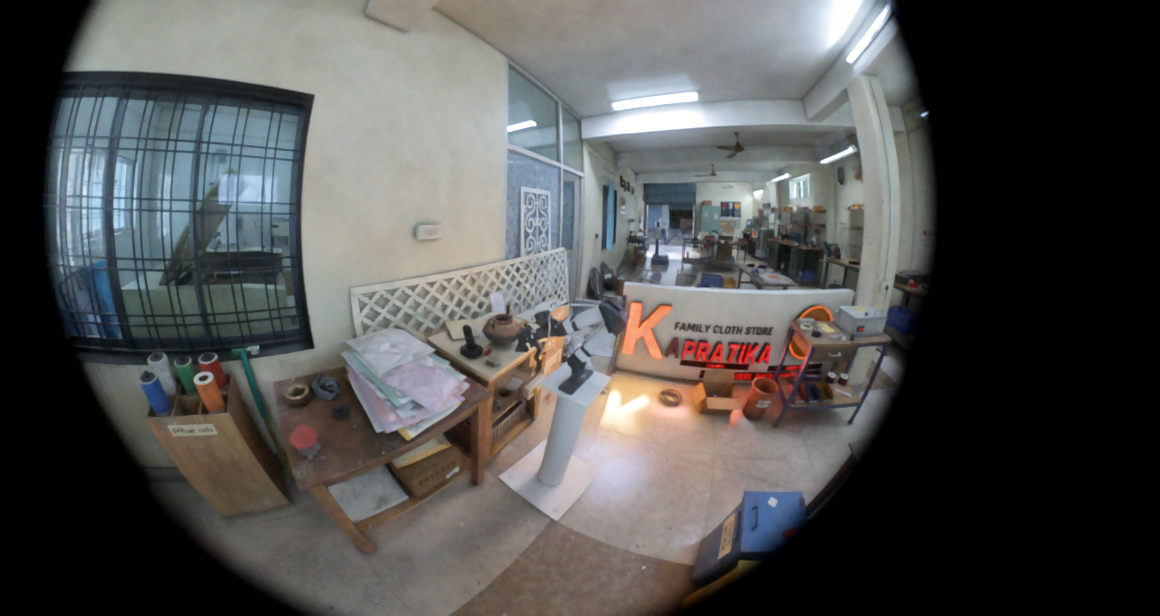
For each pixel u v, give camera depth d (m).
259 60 0.692
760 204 5.927
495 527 0.515
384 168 1.259
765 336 1.031
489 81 1.896
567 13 1.408
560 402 0.804
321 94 0.960
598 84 2.428
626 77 2.170
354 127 1.113
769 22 0.714
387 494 0.568
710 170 5.993
